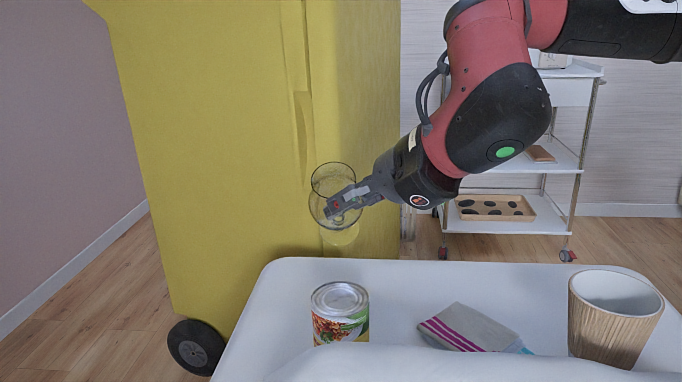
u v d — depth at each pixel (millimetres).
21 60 1691
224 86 1018
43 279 1812
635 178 2260
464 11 503
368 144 1249
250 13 936
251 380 591
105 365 1479
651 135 2171
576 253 2023
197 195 1184
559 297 731
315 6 877
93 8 1039
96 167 2134
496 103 438
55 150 1869
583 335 561
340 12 930
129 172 2407
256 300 755
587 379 414
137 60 1079
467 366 425
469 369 421
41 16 1786
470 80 467
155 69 1074
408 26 2092
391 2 1418
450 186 519
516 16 491
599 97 2127
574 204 1868
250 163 1077
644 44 520
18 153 1682
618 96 2117
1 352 1552
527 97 432
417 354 445
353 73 1055
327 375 430
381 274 809
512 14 488
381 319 694
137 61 1080
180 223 1239
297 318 704
